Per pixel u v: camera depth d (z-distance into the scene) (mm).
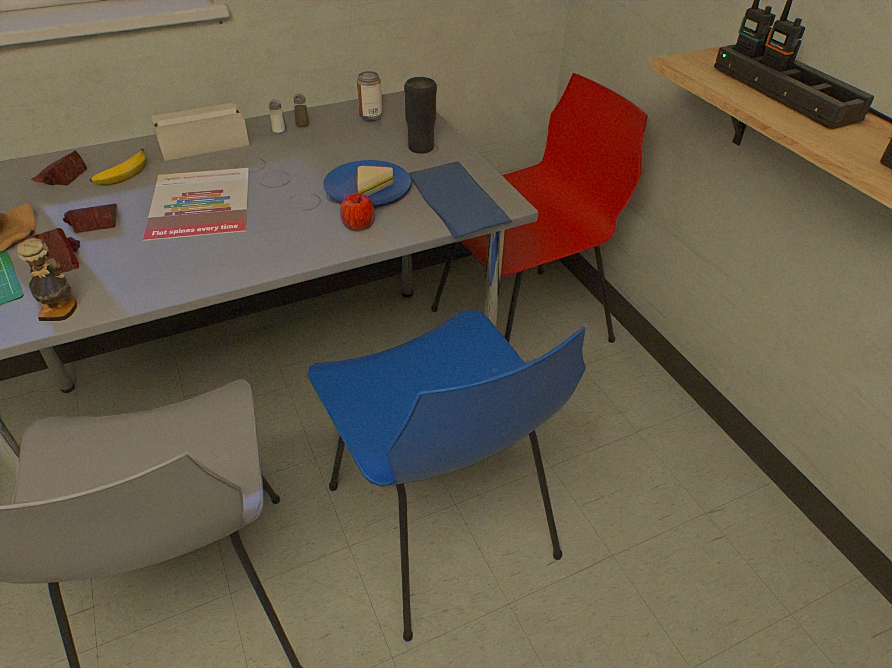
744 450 1974
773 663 1534
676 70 1498
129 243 1439
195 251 1421
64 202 1553
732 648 1557
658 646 1558
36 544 988
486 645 1554
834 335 1586
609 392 2139
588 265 2480
